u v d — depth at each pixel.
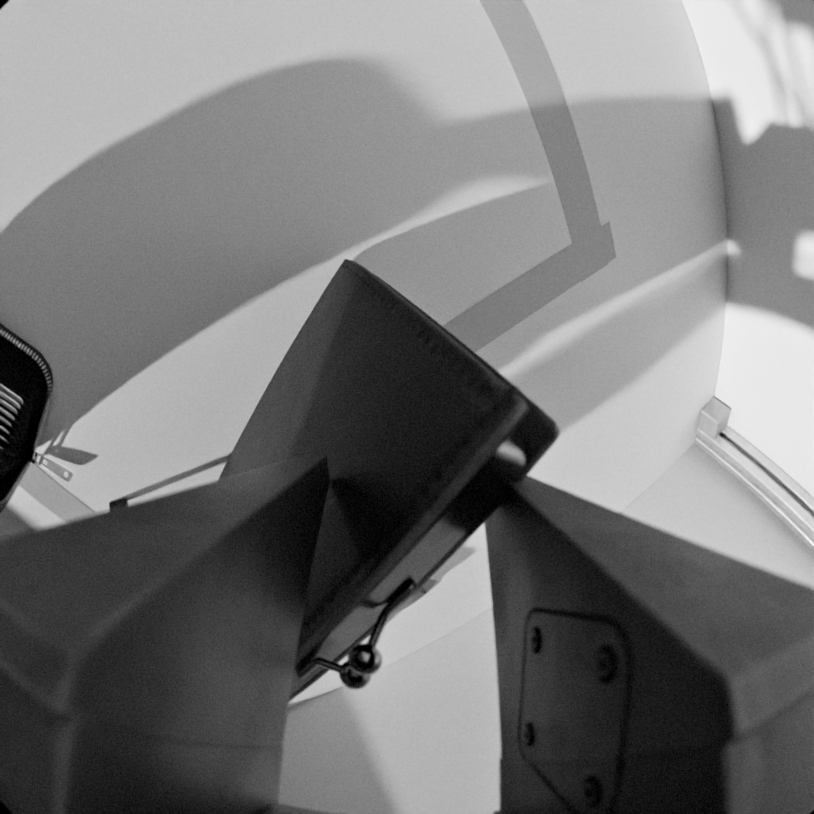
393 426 0.097
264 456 0.161
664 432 0.423
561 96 0.166
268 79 0.120
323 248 0.175
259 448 0.170
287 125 0.136
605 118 0.182
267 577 0.056
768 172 0.190
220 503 0.052
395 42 0.127
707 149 0.220
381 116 0.148
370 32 0.121
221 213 0.147
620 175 0.209
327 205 0.164
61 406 0.154
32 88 0.065
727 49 0.134
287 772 0.395
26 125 0.075
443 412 0.085
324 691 0.477
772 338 0.296
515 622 0.064
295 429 0.144
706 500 0.433
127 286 0.144
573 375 0.292
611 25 0.141
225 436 0.207
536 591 0.057
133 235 0.134
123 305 0.147
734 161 0.218
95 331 0.146
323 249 0.175
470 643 0.465
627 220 0.231
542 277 0.231
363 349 0.125
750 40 0.107
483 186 0.185
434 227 0.189
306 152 0.146
